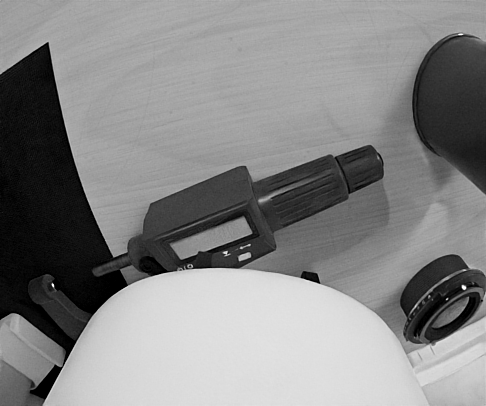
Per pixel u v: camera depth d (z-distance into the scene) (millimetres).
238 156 153
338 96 143
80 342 52
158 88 133
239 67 133
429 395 303
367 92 143
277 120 146
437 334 203
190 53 127
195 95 137
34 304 188
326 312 55
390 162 163
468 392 283
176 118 141
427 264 207
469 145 110
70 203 154
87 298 187
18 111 127
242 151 152
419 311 187
